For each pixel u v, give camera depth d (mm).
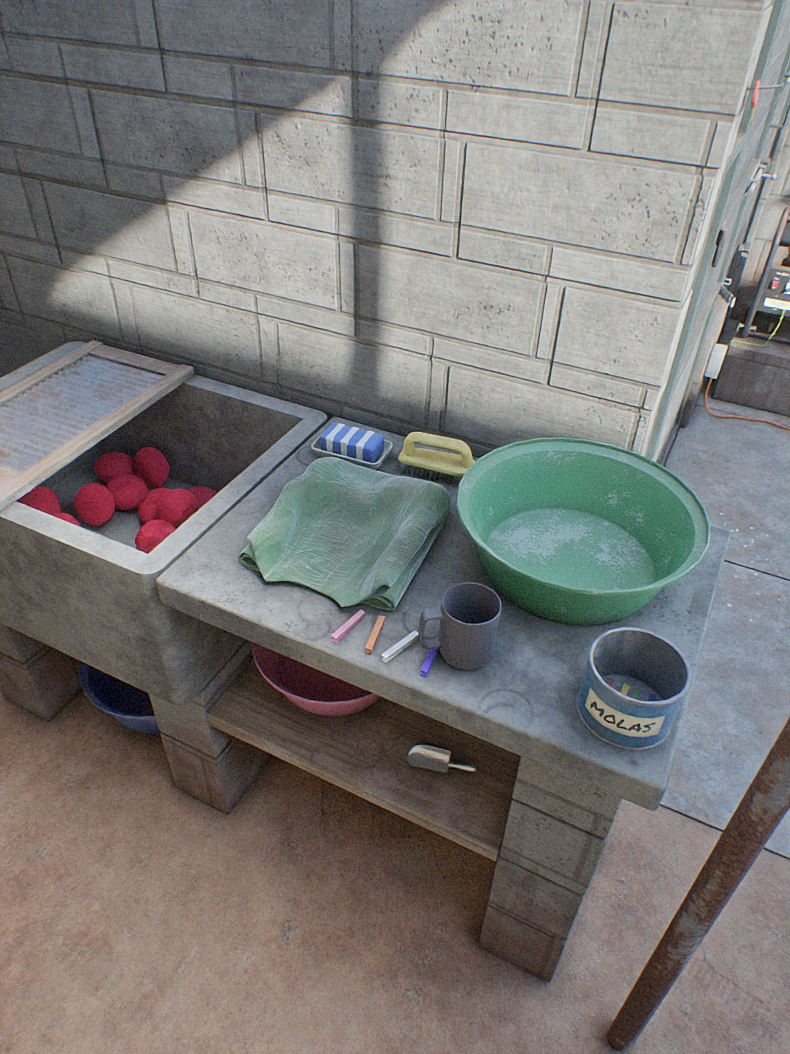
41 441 1546
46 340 2015
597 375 1360
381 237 1399
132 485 1869
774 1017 1524
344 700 1480
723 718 2070
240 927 1636
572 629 1196
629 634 1068
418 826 1822
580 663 1143
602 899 1697
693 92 1058
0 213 1819
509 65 1143
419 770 1475
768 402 3298
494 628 1081
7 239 1859
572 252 1257
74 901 1672
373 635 1164
